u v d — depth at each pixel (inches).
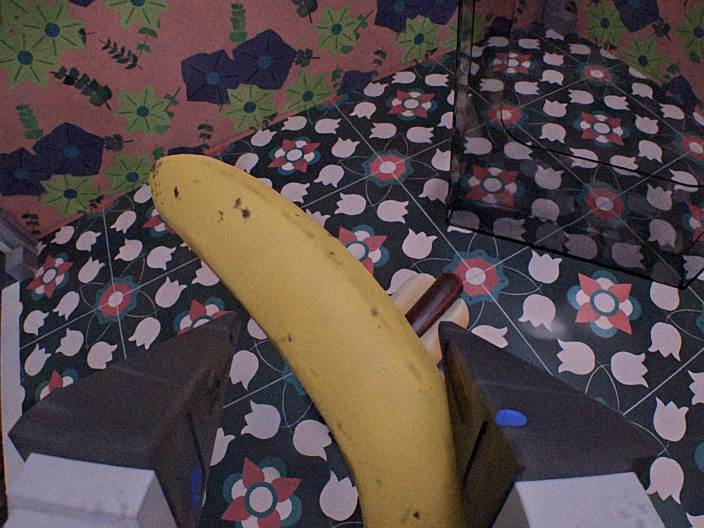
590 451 2.41
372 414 3.82
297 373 4.16
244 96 18.87
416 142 18.49
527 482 2.39
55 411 2.53
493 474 2.74
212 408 3.61
